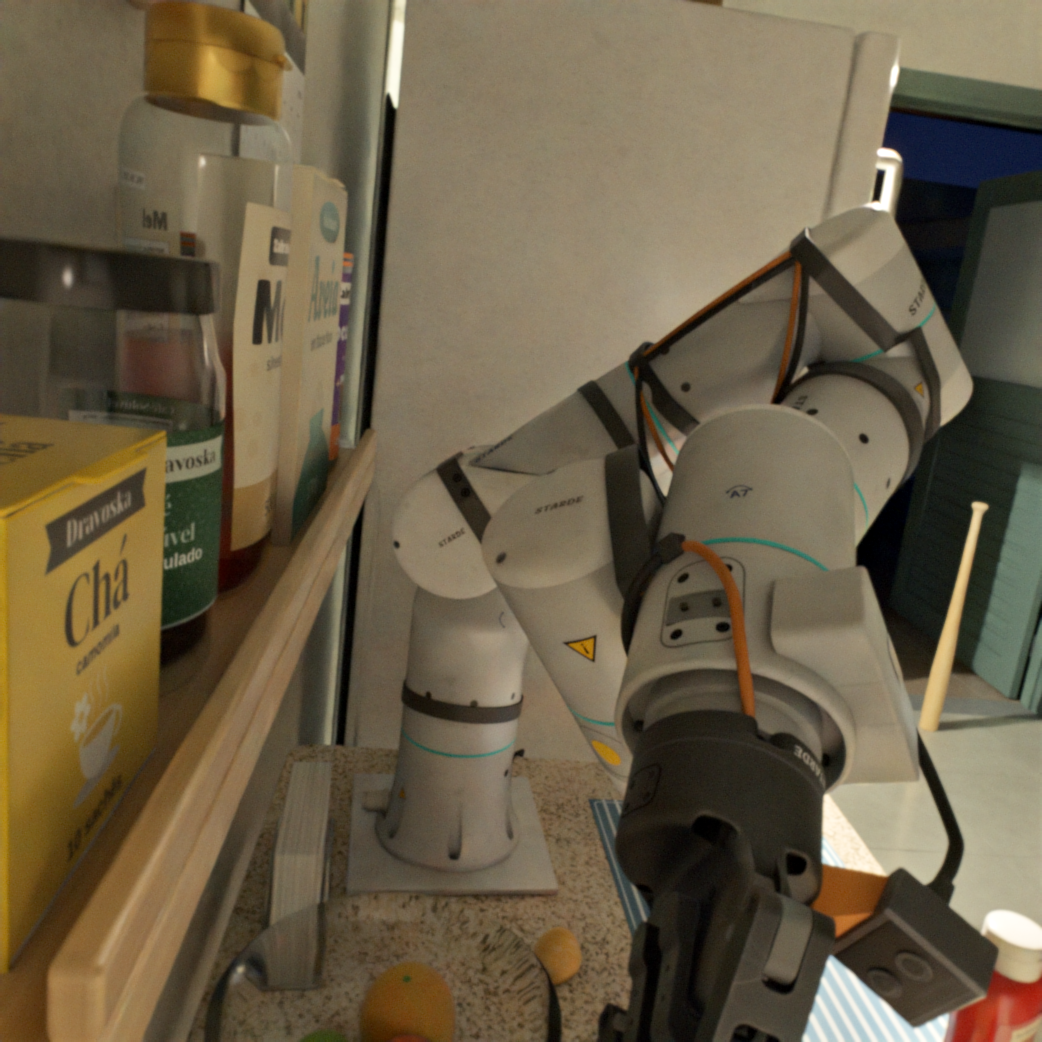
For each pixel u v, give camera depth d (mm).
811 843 313
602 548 446
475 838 937
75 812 164
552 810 1073
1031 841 2585
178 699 237
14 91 320
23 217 336
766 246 1172
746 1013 249
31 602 138
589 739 540
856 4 2796
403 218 1125
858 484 607
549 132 1117
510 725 940
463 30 1081
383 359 1163
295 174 341
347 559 1796
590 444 772
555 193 1134
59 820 157
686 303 1180
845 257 683
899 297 696
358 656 1253
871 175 1163
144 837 158
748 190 1154
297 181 342
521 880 924
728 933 267
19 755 139
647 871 335
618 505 460
